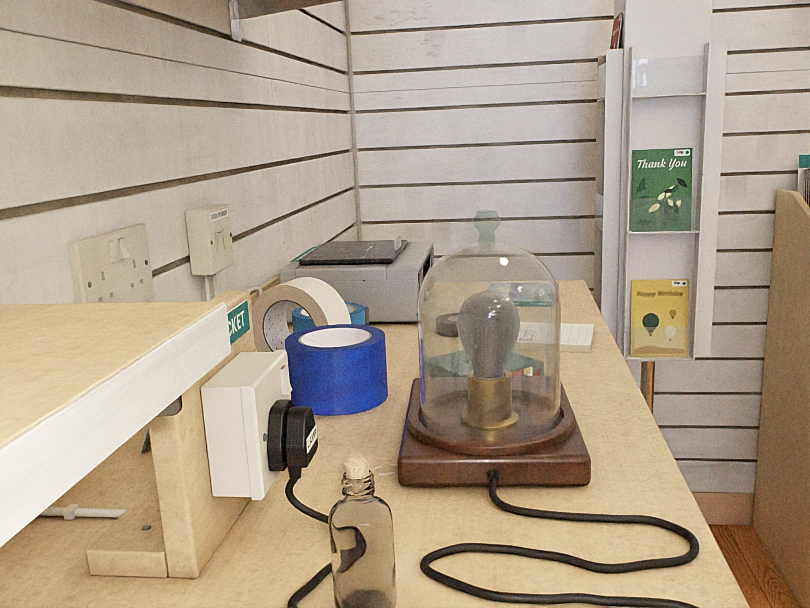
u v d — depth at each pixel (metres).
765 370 2.030
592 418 0.767
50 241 0.689
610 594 0.483
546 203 2.025
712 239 1.619
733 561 1.996
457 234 2.076
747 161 1.934
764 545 2.053
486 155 2.015
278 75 1.391
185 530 0.509
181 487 0.502
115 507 0.626
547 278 2.073
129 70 0.838
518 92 1.966
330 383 0.796
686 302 1.640
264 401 0.542
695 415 2.112
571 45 1.921
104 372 0.256
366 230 2.106
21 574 0.535
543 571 0.510
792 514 1.848
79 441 0.231
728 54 1.890
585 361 0.947
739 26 1.861
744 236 1.979
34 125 0.667
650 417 0.763
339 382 0.796
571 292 1.328
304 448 0.547
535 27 1.922
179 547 0.513
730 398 2.088
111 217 0.796
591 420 0.762
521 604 0.477
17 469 0.202
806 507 1.761
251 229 1.270
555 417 0.695
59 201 0.724
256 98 1.266
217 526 0.554
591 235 2.030
